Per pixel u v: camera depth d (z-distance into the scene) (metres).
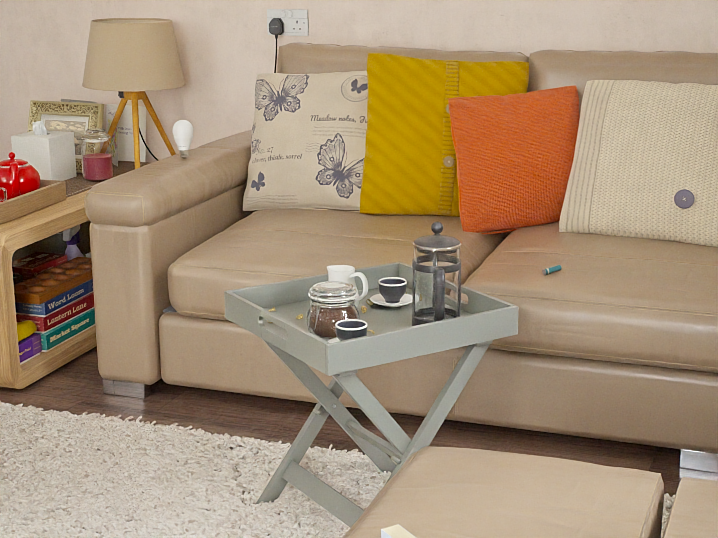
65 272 3.802
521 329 2.957
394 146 3.529
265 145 3.701
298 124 3.663
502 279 3.027
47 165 4.003
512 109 3.421
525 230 3.451
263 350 3.251
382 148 3.540
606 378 2.954
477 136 3.398
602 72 3.522
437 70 3.545
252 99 4.273
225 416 3.297
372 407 2.456
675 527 1.745
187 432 3.129
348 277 2.622
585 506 1.811
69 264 3.905
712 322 2.808
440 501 1.825
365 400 2.443
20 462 2.957
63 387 3.512
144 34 4.018
